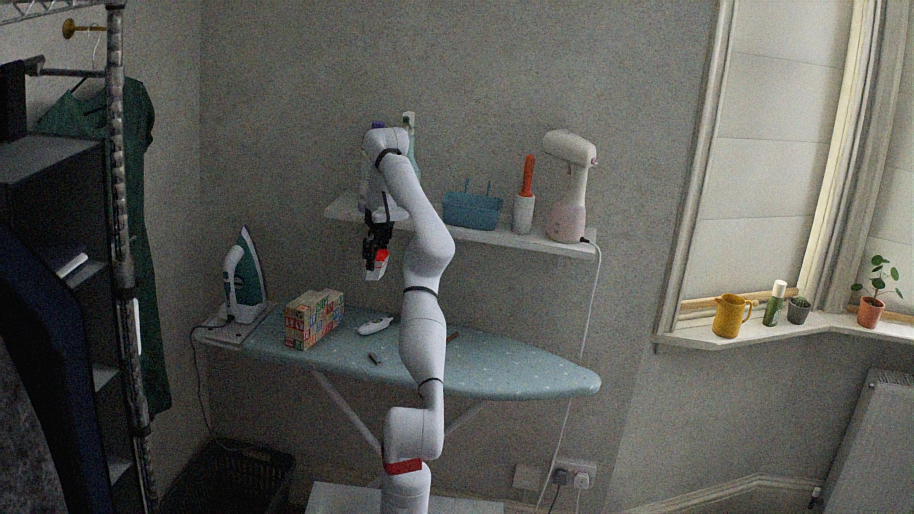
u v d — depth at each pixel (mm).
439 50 2026
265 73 2153
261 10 2083
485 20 1970
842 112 2173
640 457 2433
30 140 1073
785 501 2751
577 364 2293
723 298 2241
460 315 2314
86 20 1592
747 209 2189
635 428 2362
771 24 1953
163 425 2329
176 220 2227
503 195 2144
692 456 2538
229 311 2180
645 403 2330
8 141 1036
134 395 1263
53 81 1526
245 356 2545
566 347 2279
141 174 1822
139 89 1746
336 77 2114
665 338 2207
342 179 2228
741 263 2269
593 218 2113
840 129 2191
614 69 1947
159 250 2154
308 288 2391
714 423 2507
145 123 1820
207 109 2233
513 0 1934
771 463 2726
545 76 1993
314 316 2079
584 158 1898
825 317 2408
